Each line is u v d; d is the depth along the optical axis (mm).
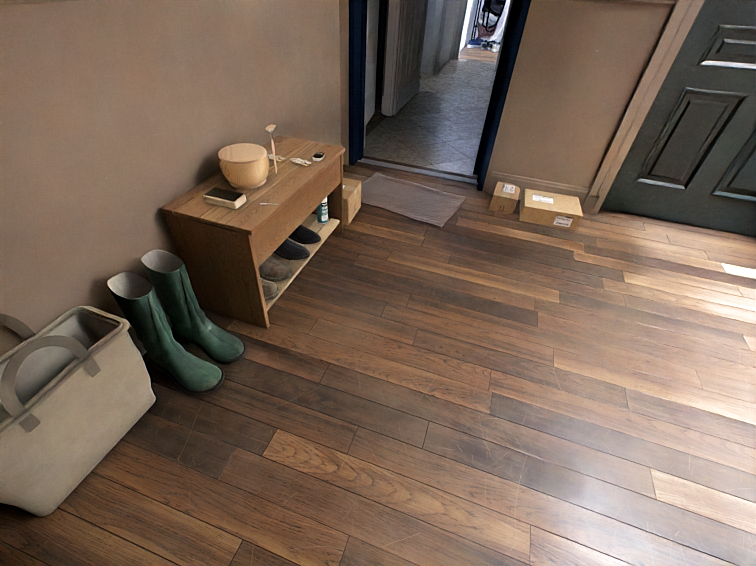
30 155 884
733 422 1254
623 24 1742
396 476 1065
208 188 1350
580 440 1175
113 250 1140
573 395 1297
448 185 2463
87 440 1001
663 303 1683
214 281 1374
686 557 961
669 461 1142
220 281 1362
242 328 1448
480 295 1661
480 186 2407
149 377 1150
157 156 1204
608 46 1803
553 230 2103
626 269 1860
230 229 1182
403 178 2507
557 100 1996
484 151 2368
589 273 1822
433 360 1378
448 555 933
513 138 2174
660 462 1138
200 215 1208
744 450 1183
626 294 1718
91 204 1044
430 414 1214
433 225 2070
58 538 924
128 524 951
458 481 1064
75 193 997
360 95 2411
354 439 1139
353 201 2027
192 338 1344
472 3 6198
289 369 1317
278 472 1058
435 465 1094
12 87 825
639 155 2079
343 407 1217
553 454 1137
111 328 1056
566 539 973
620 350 1462
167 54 1151
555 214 2087
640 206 2232
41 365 991
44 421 869
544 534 978
